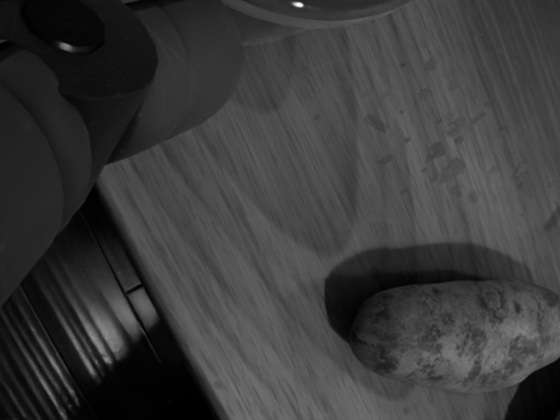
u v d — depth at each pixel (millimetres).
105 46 57
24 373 951
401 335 238
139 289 997
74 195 53
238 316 249
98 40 56
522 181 286
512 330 249
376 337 240
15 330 942
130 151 67
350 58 255
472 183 278
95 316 979
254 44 228
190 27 68
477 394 288
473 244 280
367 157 261
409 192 268
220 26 73
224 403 250
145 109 64
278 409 257
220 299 246
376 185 263
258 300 251
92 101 52
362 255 264
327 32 251
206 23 71
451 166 273
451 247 277
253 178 247
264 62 244
